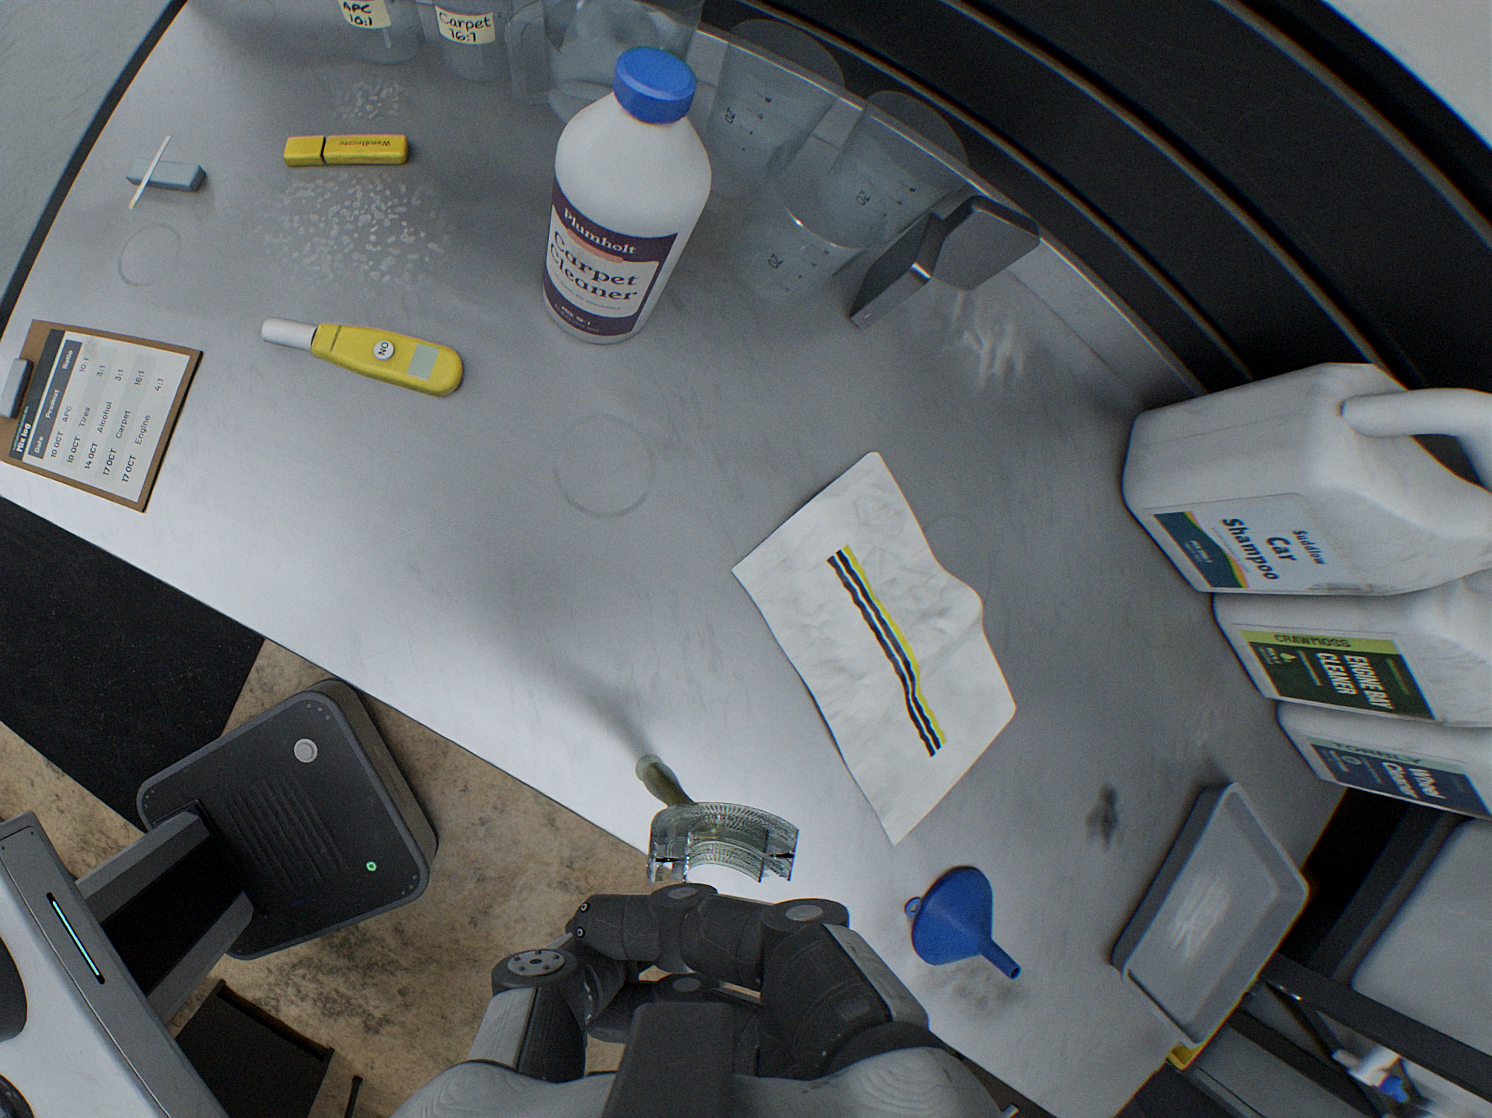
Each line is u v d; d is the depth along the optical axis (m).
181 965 0.988
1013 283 0.191
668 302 0.327
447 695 0.439
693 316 0.323
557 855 1.284
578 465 0.377
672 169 0.173
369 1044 1.543
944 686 0.292
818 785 0.347
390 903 1.168
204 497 0.478
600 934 0.158
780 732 0.354
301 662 1.421
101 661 1.613
